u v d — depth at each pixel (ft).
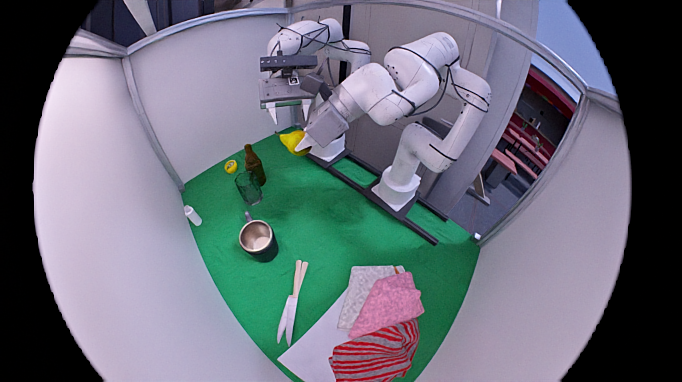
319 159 2.446
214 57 1.493
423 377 0.688
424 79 0.808
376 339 0.901
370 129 4.589
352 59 1.478
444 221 1.896
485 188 6.585
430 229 1.821
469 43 1.729
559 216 0.454
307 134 1.017
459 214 5.509
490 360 0.340
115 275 0.220
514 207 1.132
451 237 1.737
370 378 0.751
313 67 1.071
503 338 0.396
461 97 0.888
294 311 1.189
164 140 1.561
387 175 1.914
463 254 1.573
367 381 0.735
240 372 0.480
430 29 2.046
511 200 6.093
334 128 0.941
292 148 1.154
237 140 2.554
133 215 0.561
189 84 1.461
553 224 0.501
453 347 0.761
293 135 1.142
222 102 1.993
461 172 3.794
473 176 3.564
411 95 0.840
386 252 1.638
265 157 2.580
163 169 1.581
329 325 1.152
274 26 1.755
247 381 0.442
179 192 1.939
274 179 2.264
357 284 1.304
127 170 0.636
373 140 4.736
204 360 0.361
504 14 0.884
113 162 0.460
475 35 1.539
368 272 1.368
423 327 1.089
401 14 2.160
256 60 1.966
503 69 1.740
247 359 0.661
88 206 0.181
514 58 1.388
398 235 1.772
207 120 1.964
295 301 1.252
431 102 3.056
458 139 1.021
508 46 1.330
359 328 1.028
